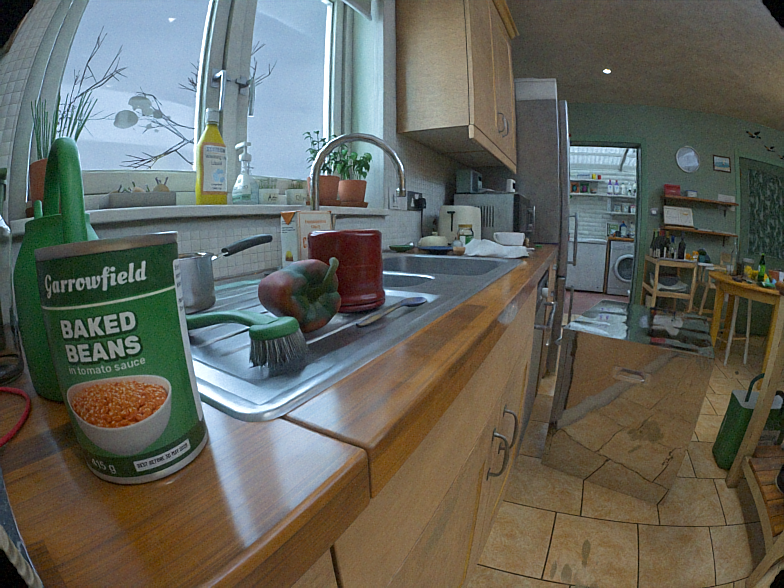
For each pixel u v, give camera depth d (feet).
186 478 0.436
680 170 9.534
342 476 0.489
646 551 2.660
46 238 0.536
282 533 0.372
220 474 0.458
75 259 0.322
